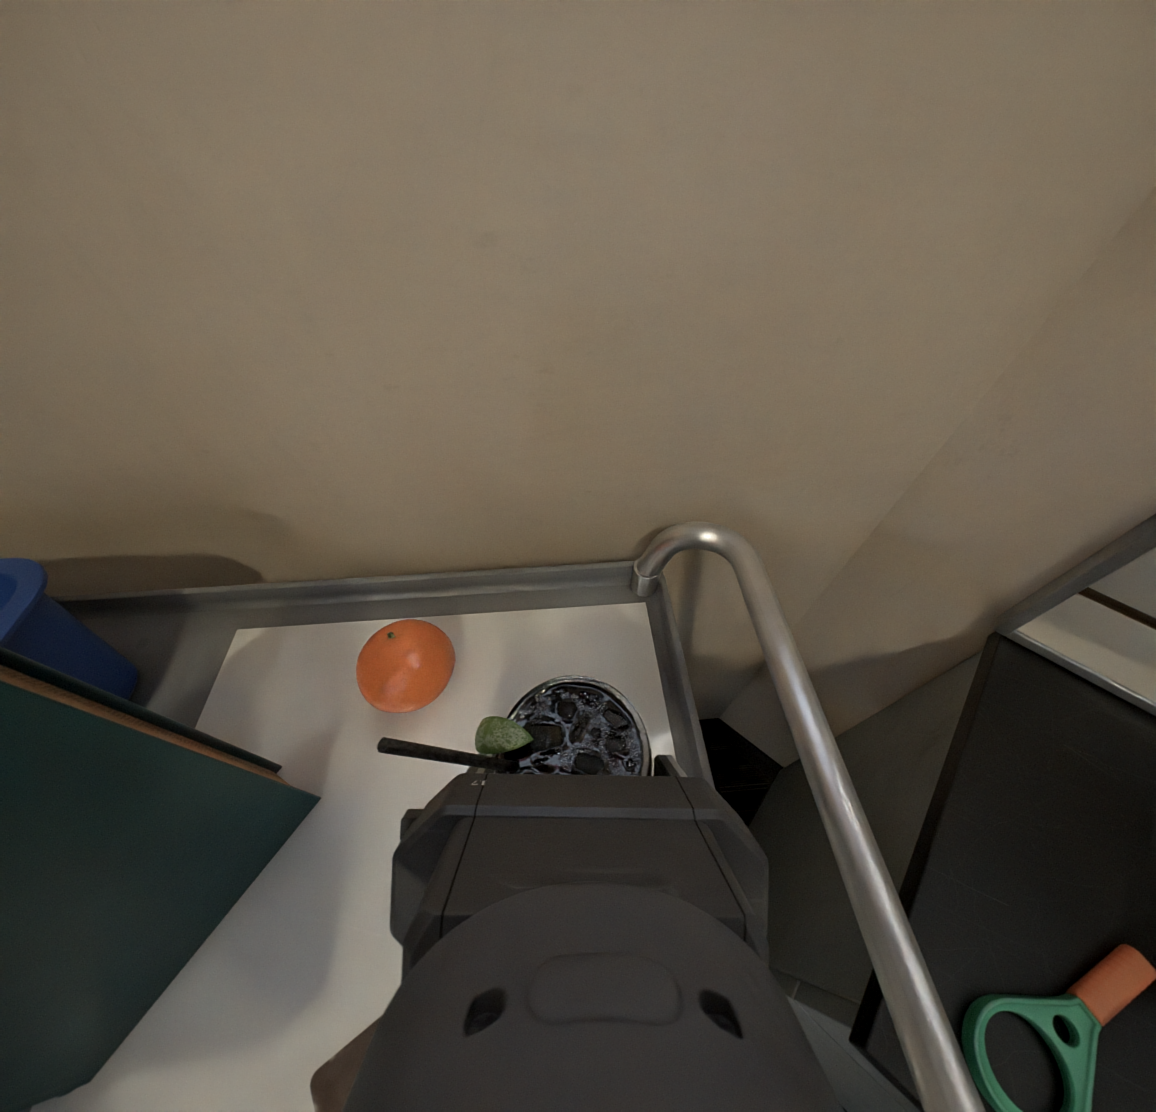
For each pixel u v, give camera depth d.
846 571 0.575
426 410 0.345
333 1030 0.241
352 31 0.194
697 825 0.139
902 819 0.441
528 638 0.382
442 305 0.286
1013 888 0.341
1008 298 0.311
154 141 0.216
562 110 0.219
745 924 0.103
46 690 0.171
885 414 0.383
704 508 0.462
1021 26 0.208
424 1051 0.063
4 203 0.230
